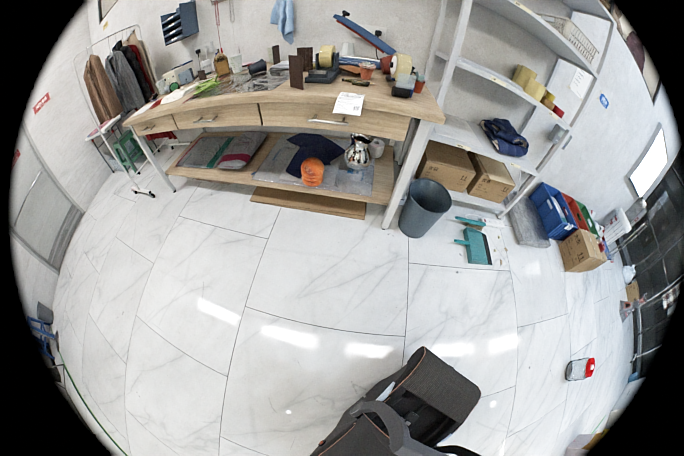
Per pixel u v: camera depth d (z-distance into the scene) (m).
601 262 0.760
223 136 1.299
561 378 0.421
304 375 0.645
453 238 1.125
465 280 0.958
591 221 1.076
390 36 0.768
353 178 1.079
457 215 1.239
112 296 0.582
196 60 0.860
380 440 0.236
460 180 1.122
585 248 0.779
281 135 1.311
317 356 0.706
